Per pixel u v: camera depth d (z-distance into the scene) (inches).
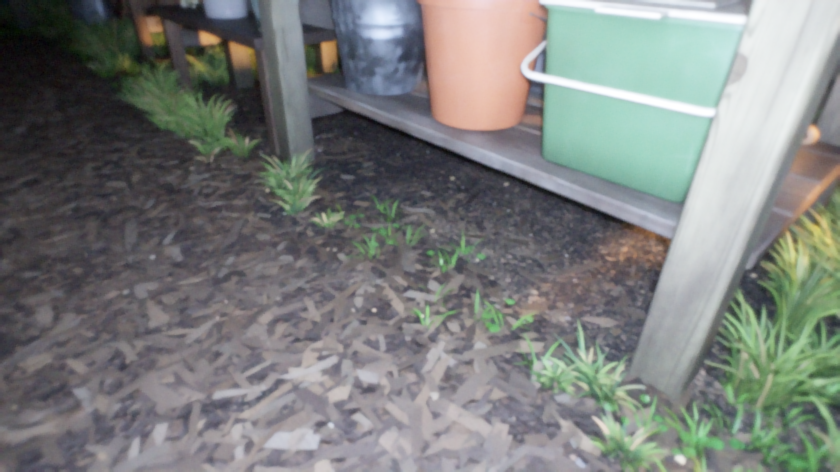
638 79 21.27
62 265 28.96
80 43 76.97
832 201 32.75
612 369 22.71
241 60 61.86
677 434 19.71
